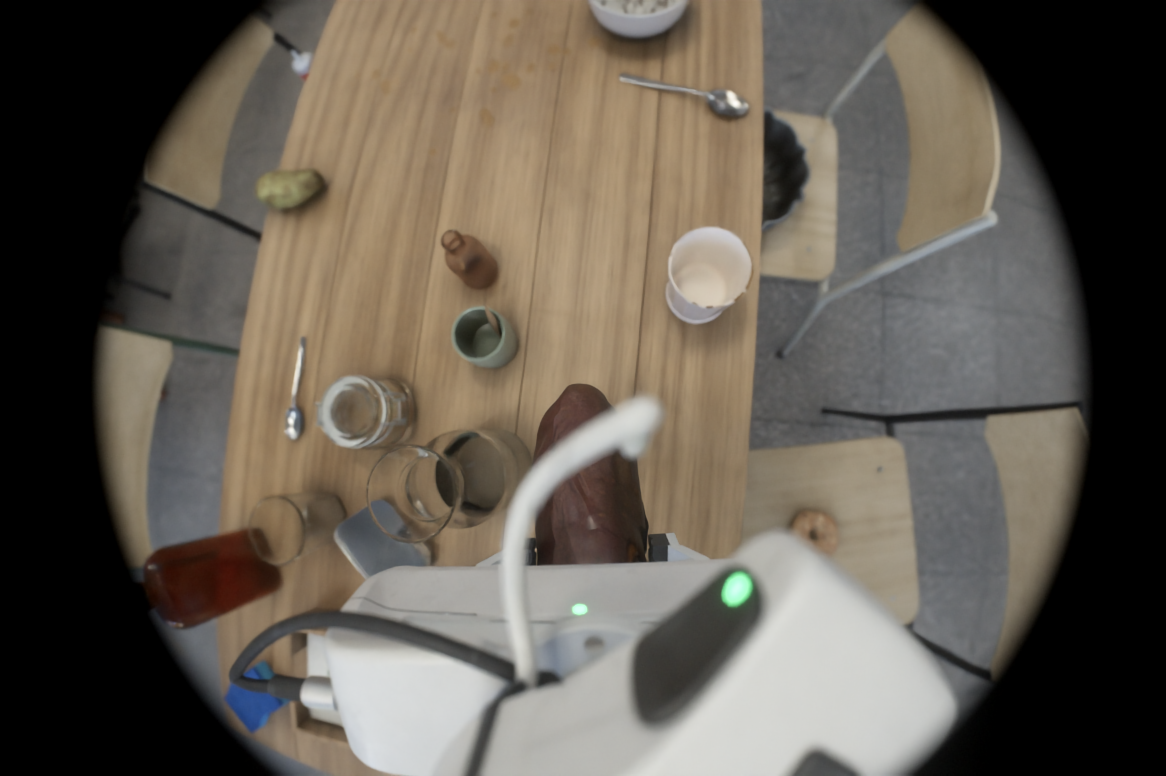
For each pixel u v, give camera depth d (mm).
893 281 1237
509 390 534
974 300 1212
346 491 536
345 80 602
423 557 489
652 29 525
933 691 72
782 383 1233
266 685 134
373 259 565
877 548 749
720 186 540
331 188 583
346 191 580
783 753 64
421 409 540
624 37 573
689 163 546
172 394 1382
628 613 159
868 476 763
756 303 522
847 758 66
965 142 500
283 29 1521
